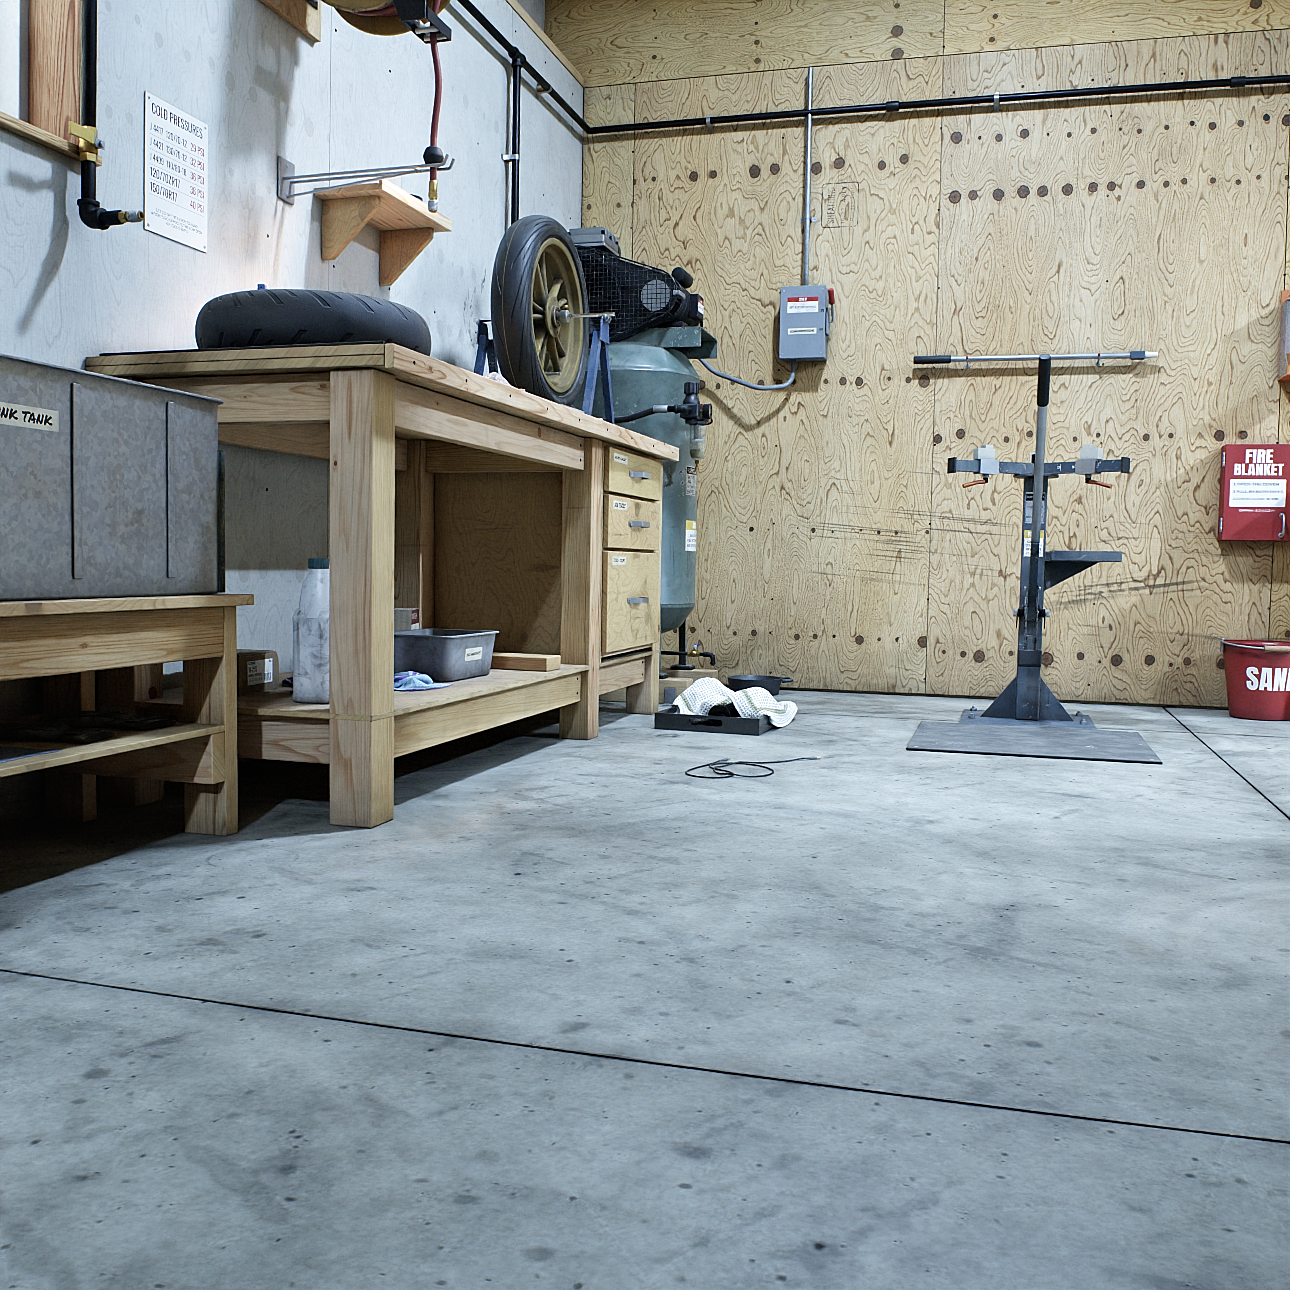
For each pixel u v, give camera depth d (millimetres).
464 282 4023
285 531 3079
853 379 4810
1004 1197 974
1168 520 4520
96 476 1869
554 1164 1019
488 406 2773
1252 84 4306
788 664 4953
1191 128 4411
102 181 2402
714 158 4907
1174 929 1719
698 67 4900
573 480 3433
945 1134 1084
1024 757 3291
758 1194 975
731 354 4938
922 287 4714
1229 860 2138
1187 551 4508
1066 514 4619
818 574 4896
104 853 2049
